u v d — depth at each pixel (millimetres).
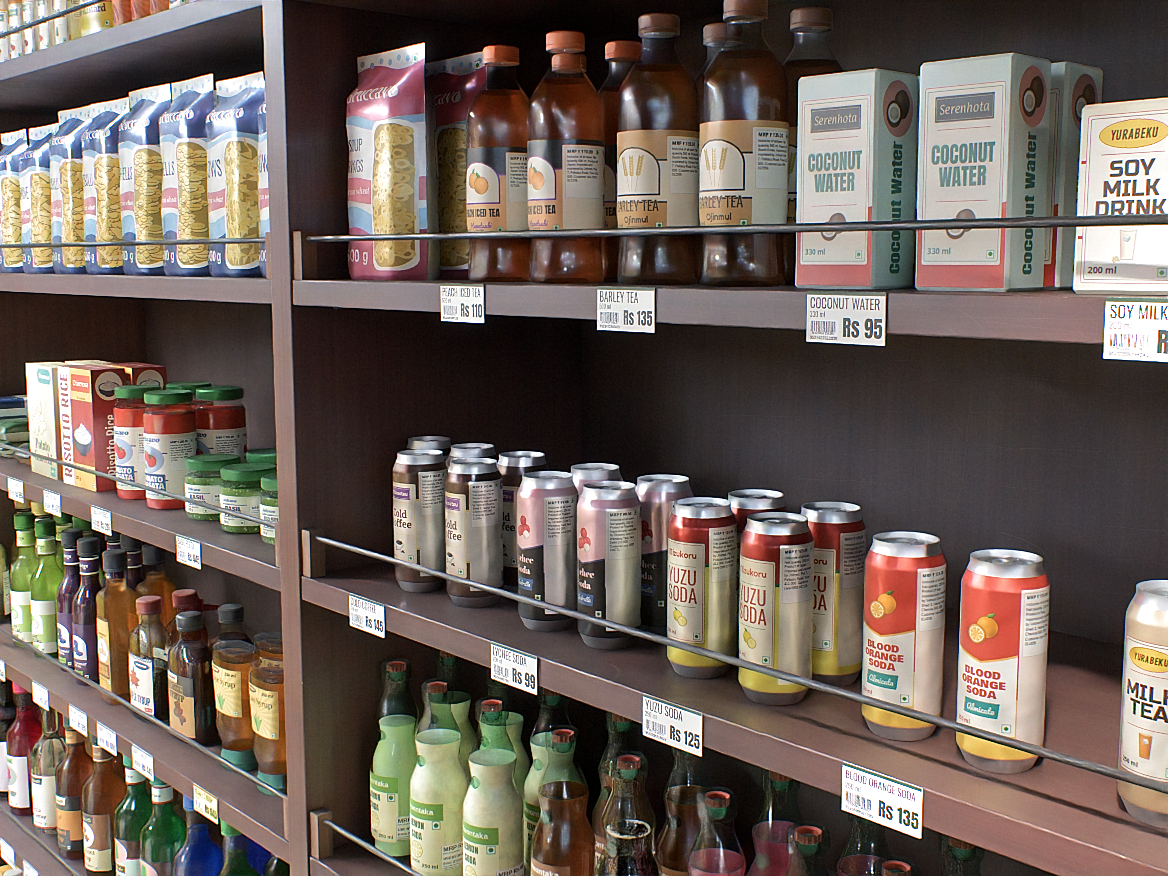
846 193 885
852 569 1008
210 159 1548
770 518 1001
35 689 2012
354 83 1373
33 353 2394
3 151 2095
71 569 2045
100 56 1682
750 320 900
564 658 1097
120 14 1686
